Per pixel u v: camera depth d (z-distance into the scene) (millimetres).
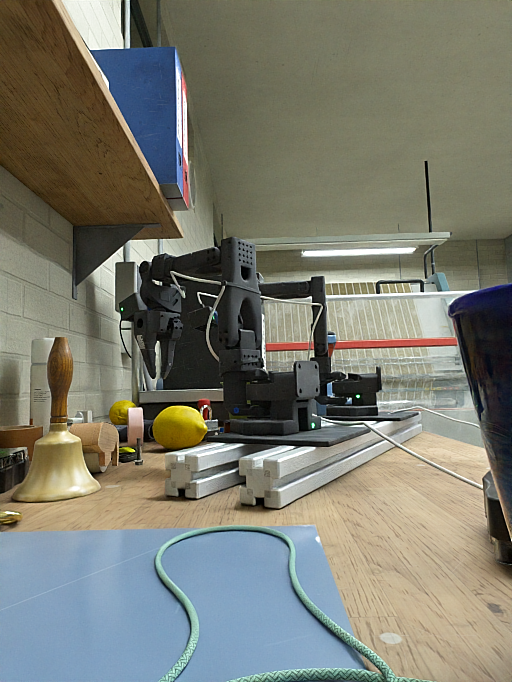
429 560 270
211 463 450
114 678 166
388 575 250
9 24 531
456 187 5194
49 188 964
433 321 4053
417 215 6041
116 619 209
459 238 7081
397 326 4032
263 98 3479
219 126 3838
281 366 3772
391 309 4142
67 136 768
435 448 708
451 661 172
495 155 4474
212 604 220
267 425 528
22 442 691
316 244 3746
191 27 2772
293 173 4733
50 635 197
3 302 859
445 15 2736
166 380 1320
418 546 293
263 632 194
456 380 3891
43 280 1019
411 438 839
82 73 616
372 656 166
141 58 1040
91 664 175
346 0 2608
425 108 3667
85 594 235
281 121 3790
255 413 581
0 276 851
